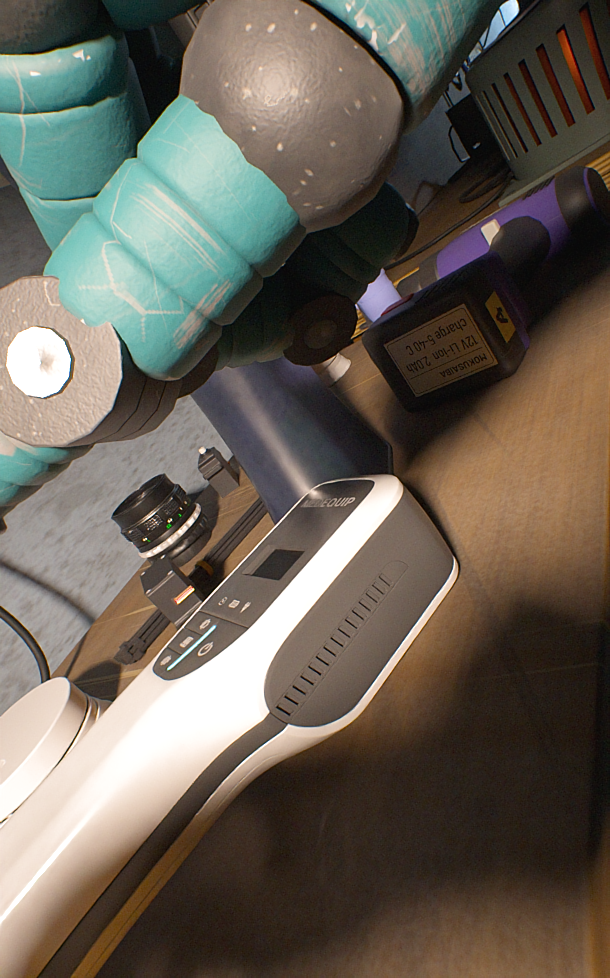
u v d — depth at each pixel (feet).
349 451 1.085
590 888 0.434
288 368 1.073
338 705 0.665
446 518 0.957
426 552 0.741
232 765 0.622
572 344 1.184
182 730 0.601
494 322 1.181
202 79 0.175
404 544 0.722
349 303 0.321
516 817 0.507
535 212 1.590
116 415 0.201
